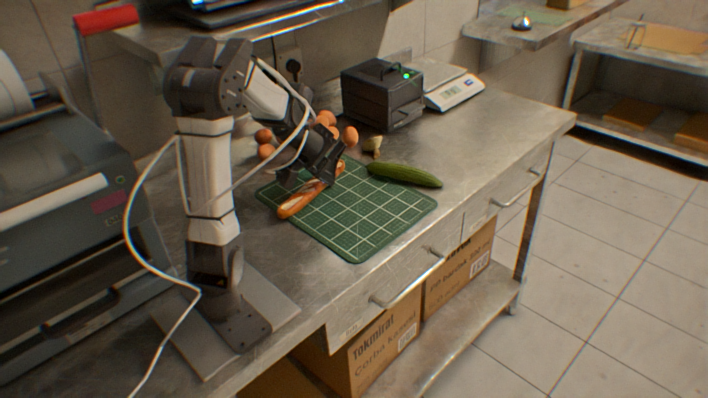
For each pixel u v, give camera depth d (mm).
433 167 1178
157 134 1170
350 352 1269
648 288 2009
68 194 643
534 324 1878
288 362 1293
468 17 1932
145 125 1139
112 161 691
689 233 2278
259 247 960
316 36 1405
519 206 2488
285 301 831
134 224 757
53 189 646
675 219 2364
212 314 779
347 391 1390
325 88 1482
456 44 1949
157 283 847
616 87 3252
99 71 1018
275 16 985
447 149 1245
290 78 1345
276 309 817
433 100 1408
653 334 1822
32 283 760
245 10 963
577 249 2214
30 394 712
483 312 1684
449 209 1040
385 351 1447
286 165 985
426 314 1638
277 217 1037
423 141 1283
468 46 2020
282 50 1310
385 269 930
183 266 917
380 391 1452
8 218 602
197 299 750
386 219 1014
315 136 1014
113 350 771
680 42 2619
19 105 752
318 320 830
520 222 2383
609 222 2362
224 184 718
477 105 1448
